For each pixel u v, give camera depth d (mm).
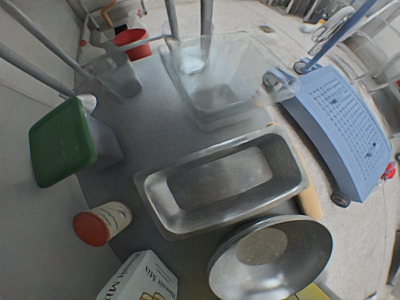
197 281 320
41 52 339
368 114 506
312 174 626
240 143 259
